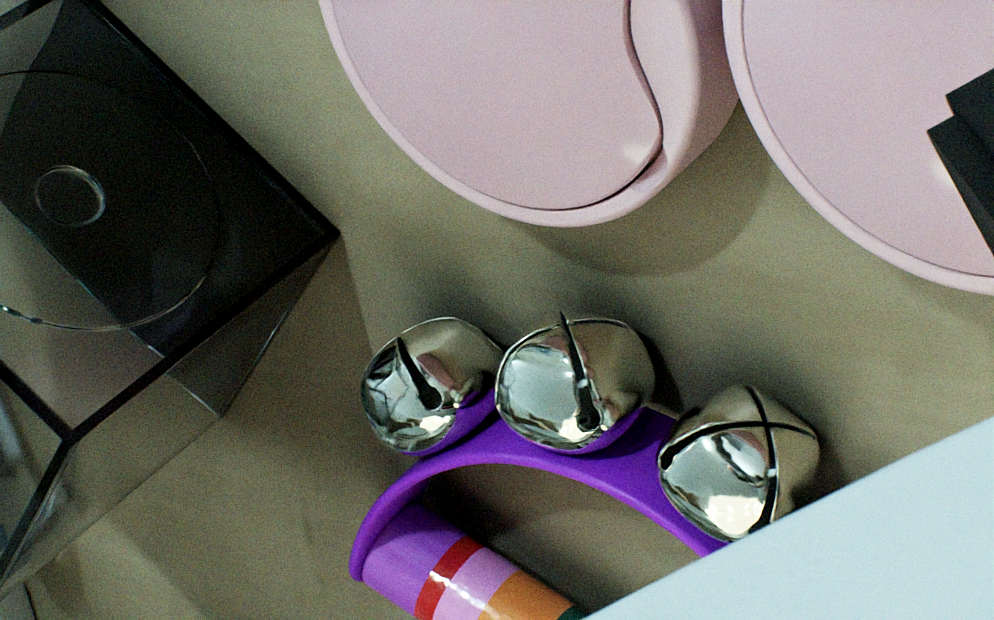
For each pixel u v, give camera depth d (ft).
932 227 0.976
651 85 1.040
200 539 1.643
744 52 0.995
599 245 1.208
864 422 1.160
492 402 1.273
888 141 0.959
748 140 1.101
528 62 1.064
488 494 1.395
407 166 1.269
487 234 1.259
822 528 0.197
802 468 1.144
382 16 1.113
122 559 1.734
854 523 0.195
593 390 1.172
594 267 1.220
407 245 1.308
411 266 1.317
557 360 1.177
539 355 1.185
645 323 1.220
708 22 1.020
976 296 1.067
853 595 0.184
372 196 1.303
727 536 1.146
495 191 1.141
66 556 1.788
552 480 1.347
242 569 1.630
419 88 1.125
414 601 1.374
